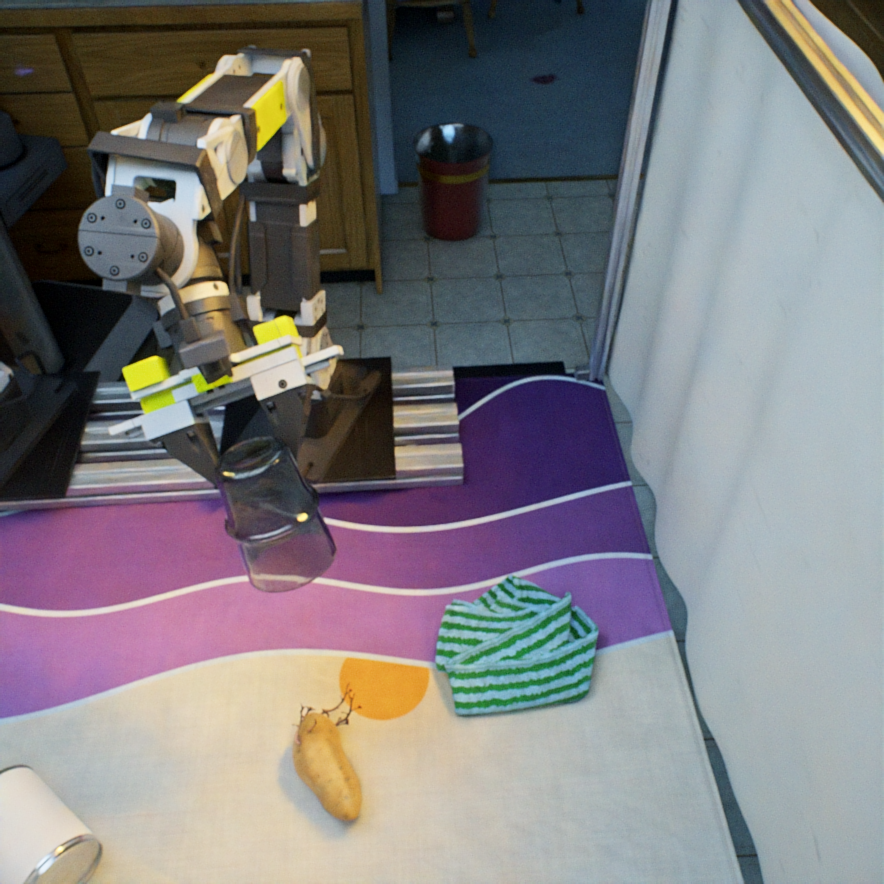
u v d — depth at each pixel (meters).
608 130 3.533
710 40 0.839
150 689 0.960
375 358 1.251
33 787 0.824
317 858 0.842
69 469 1.114
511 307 2.784
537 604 0.991
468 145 2.996
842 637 0.639
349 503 1.133
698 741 0.916
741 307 0.781
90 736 0.925
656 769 0.897
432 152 3.004
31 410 1.164
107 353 2.301
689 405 0.932
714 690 0.895
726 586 0.844
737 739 0.862
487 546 1.085
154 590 1.046
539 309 2.776
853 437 0.602
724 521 0.860
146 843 0.853
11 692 0.960
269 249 0.977
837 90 0.540
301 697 0.952
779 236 0.705
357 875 0.831
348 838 0.854
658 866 0.835
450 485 1.152
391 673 0.971
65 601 1.037
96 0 2.137
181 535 1.100
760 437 0.749
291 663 0.980
